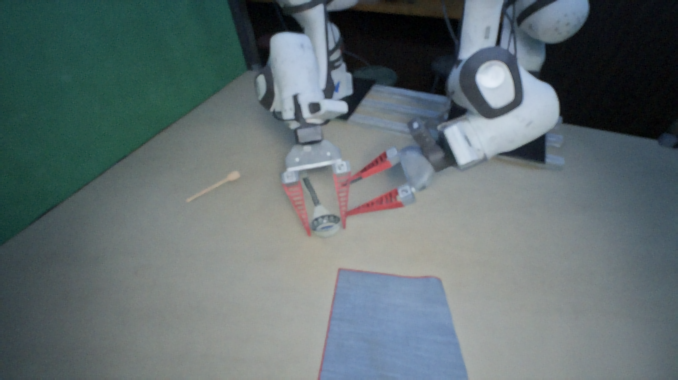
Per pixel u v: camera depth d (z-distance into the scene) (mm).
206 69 1166
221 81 1247
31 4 682
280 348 552
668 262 629
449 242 690
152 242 731
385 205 535
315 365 530
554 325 556
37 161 770
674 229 684
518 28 740
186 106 1129
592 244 668
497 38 1918
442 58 1957
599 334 541
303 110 542
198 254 701
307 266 665
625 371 501
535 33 650
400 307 591
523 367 512
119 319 604
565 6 590
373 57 2366
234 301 618
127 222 779
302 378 517
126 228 766
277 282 642
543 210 739
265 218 766
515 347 534
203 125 1075
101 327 595
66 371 543
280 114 1100
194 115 1125
